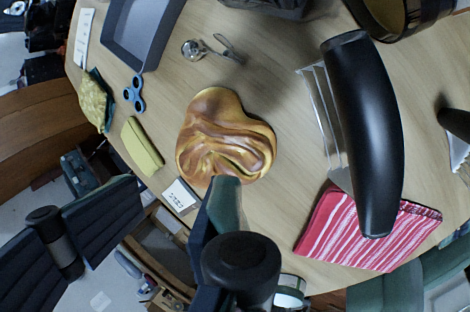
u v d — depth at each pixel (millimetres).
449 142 104
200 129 192
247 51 178
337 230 214
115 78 287
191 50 174
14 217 667
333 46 51
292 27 147
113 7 188
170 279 1093
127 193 66
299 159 209
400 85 122
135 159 325
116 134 363
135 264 1102
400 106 130
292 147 206
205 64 205
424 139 126
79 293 795
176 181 317
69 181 1100
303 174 215
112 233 52
